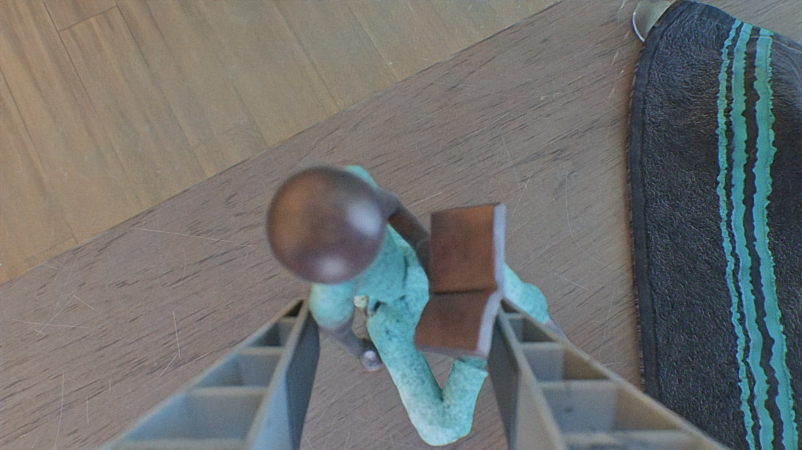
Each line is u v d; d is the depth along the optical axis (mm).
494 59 339
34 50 1166
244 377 105
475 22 1207
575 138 326
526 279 303
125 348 288
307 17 1201
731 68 331
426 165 319
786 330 294
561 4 351
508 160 321
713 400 284
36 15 1189
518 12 1217
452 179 317
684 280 300
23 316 292
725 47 339
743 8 353
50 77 1150
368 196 83
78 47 1170
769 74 317
